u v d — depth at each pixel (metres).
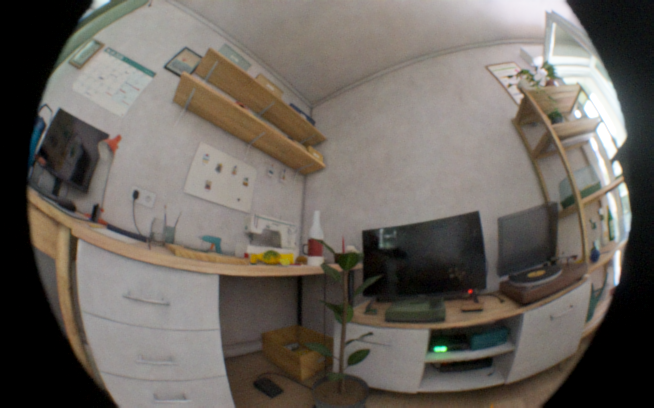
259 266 0.511
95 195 0.283
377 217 1.181
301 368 0.590
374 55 1.414
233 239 0.997
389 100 1.440
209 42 0.920
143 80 0.496
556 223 0.377
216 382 0.214
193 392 0.135
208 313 0.319
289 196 1.526
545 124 0.346
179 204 0.740
